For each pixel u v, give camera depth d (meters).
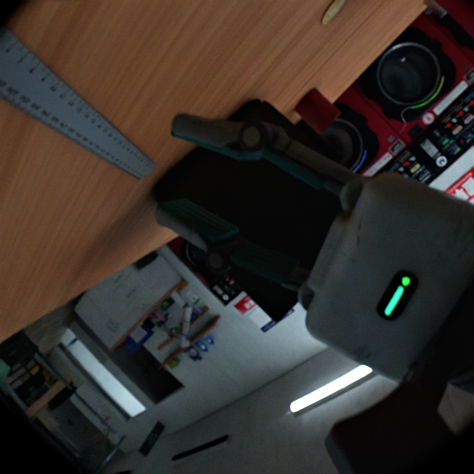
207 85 0.292
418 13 1.025
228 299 3.271
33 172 0.189
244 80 0.352
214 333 3.503
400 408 0.053
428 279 0.082
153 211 0.496
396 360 0.091
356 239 0.092
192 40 0.214
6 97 0.127
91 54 0.153
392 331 0.090
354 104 2.431
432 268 0.081
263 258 0.135
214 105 0.345
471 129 2.182
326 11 0.355
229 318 3.381
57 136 0.183
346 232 0.096
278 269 0.126
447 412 1.408
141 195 0.393
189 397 3.939
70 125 0.182
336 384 2.370
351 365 2.531
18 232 0.227
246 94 0.396
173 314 3.624
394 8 0.642
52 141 0.182
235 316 3.349
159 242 0.755
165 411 4.194
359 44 0.689
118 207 0.363
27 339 2.120
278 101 0.554
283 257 0.142
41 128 0.166
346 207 0.104
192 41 0.215
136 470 3.921
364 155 2.440
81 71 0.157
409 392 0.055
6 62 0.112
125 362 4.554
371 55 1.000
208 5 0.193
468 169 2.296
